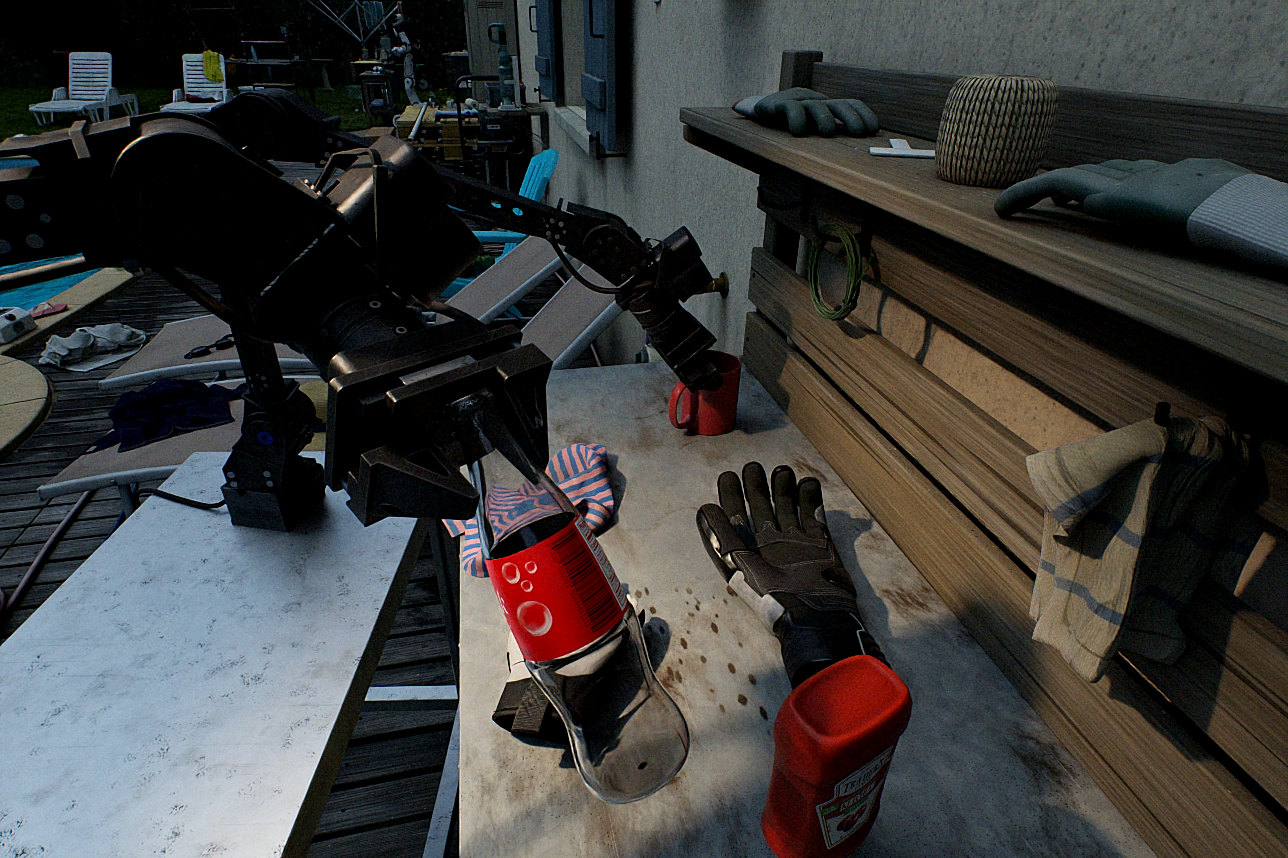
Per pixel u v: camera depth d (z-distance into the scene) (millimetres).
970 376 753
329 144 771
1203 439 376
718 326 1571
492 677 610
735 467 910
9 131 9174
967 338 752
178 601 866
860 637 589
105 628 826
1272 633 401
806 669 619
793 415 1010
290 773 670
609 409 1044
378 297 353
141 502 2240
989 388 726
